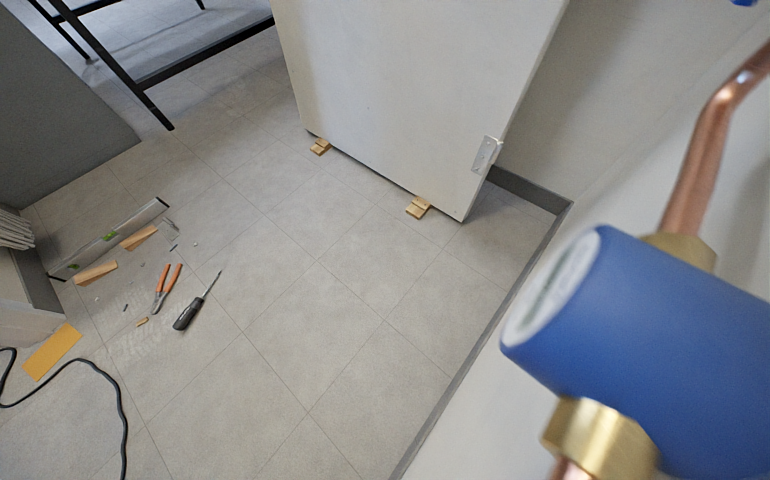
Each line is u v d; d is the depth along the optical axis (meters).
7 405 0.675
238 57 1.553
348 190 0.974
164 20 1.913
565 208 0.814
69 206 1.029
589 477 0.087
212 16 1.891
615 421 0.089
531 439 0.217
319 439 0.602
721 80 0.364
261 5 1.933
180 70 1.134
